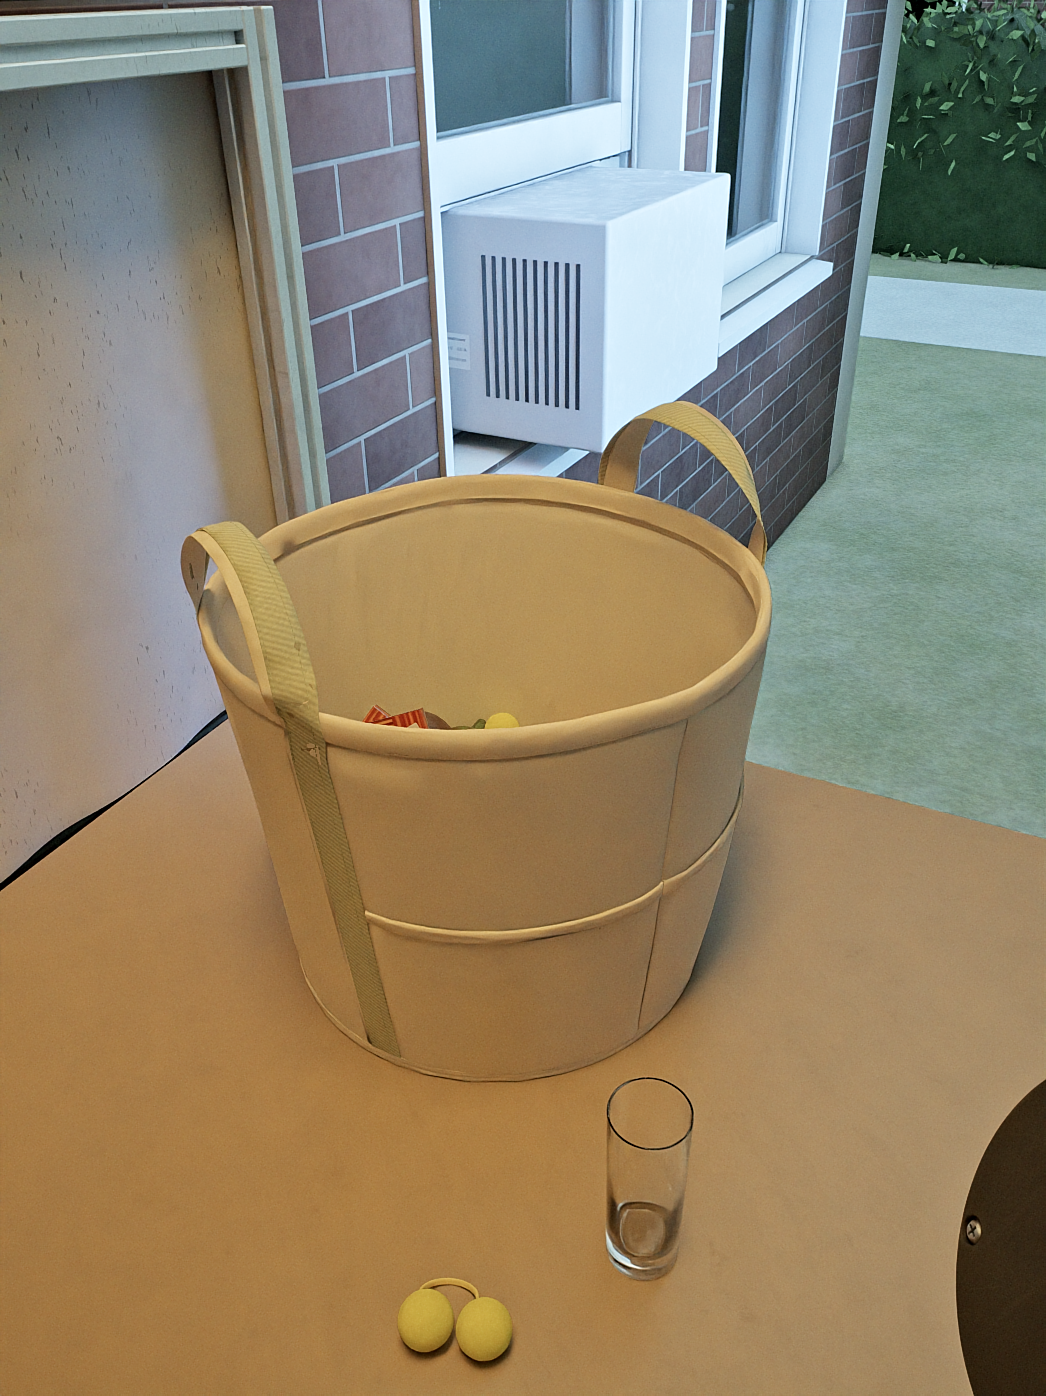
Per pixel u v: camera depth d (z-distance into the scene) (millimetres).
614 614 897
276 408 1069
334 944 724
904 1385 589
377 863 647
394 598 897
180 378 987
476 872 635
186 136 928
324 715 595
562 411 1615
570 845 632
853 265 3262
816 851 948
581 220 1471
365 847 643
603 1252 653
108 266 888
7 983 838
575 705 950
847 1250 652
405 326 1389
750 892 907
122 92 863
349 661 891
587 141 1852
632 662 903
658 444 2238
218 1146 717
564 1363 601
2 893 921
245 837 976
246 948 864
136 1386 595
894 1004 806
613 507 856
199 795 1028
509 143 1646
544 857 632
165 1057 777
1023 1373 152
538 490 873
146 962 853
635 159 2002
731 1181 690
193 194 949
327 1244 660
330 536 845
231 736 1107
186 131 927
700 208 1712
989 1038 779
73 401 881
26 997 826
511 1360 603
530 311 1564
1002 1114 727
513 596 918
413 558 890
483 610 923
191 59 851
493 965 680
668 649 870
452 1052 737
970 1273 167
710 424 752
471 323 1616
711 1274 641
